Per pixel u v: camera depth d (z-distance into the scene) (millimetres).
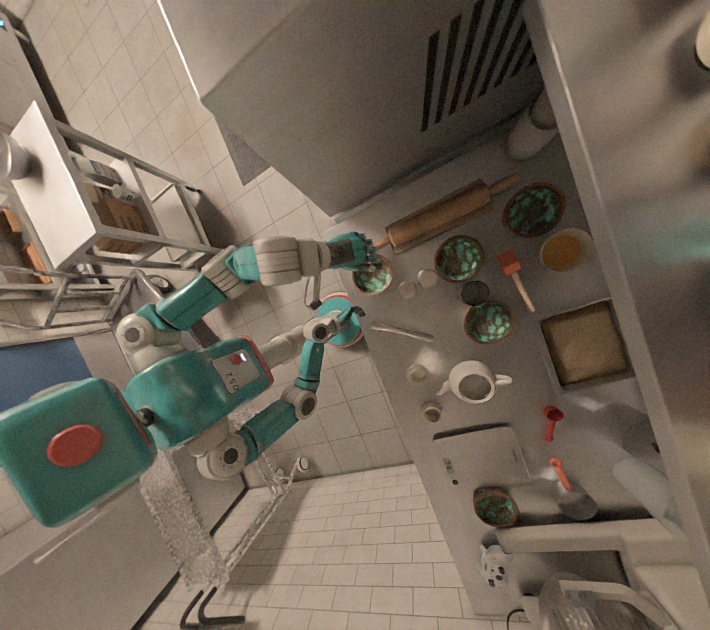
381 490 1703
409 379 784
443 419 805
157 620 1422
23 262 2027
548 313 666
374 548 1325
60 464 261
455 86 440
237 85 294
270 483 1928
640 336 290
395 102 421
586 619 575
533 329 683
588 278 627
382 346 817
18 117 1787
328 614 1114
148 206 1424
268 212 1787
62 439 267
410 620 982
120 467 293
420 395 812
